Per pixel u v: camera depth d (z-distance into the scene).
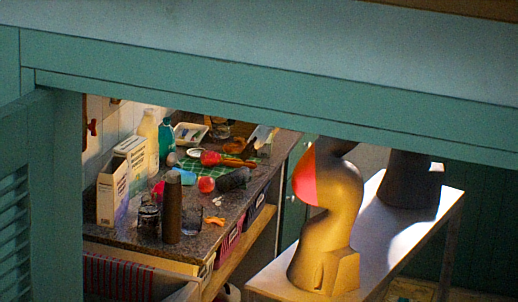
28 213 1.676
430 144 1.490
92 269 3.649
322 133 1.541
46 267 1.757
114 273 3.622
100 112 3.961
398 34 1.462
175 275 3.555
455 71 1.452
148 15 1.583
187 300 3.430
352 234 3.851
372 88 1.490
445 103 1.461
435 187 4.098
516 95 1.434
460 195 4.219
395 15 1.454
